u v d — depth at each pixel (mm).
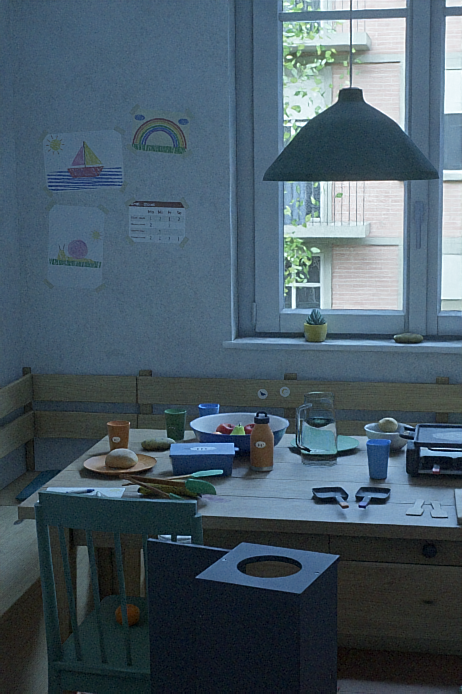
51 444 4364
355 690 3541
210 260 4135
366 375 4092
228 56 4010
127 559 3731
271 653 2020
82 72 4116
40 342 4307
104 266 4214
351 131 2476
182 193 4116
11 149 4174
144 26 4048
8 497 4029
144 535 2551
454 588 3725
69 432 4286
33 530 3664
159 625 2330
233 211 4149
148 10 4036
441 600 3739
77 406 4319
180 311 4186
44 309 4284
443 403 4004
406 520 2787
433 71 3984
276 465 3304
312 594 2039
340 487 3027
